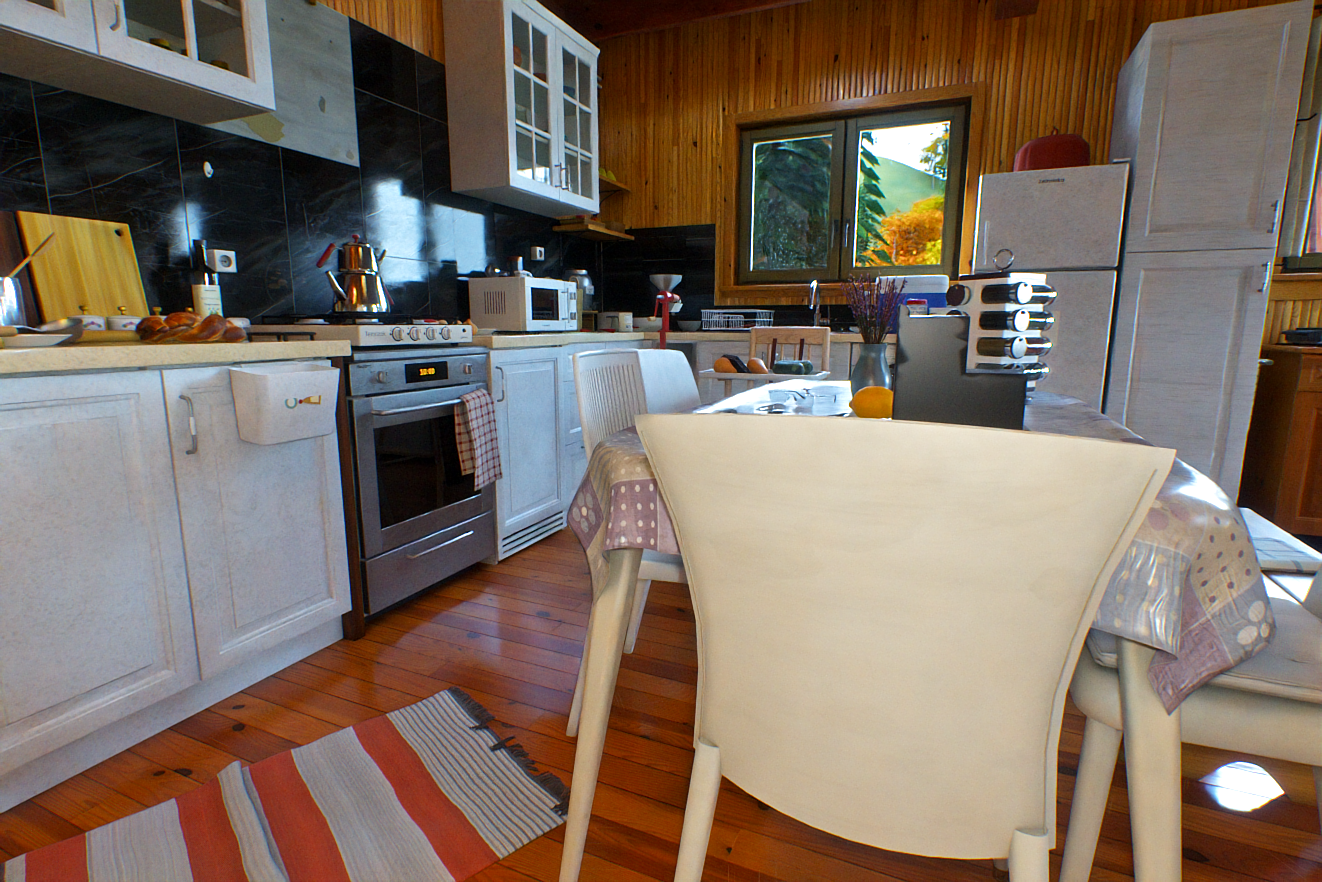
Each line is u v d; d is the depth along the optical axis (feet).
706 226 13.040
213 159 6.697
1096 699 2.883
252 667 5.627
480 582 7.876
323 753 4.712
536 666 5.950
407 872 3.698
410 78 8.965
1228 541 2.270
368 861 3.772
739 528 2.282
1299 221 9.275
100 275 5.770
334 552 6.106
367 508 6.397
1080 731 5.018
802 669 2.403
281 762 4.602
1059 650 2.078
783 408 5.023
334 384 5.514
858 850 3.879
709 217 13.013
